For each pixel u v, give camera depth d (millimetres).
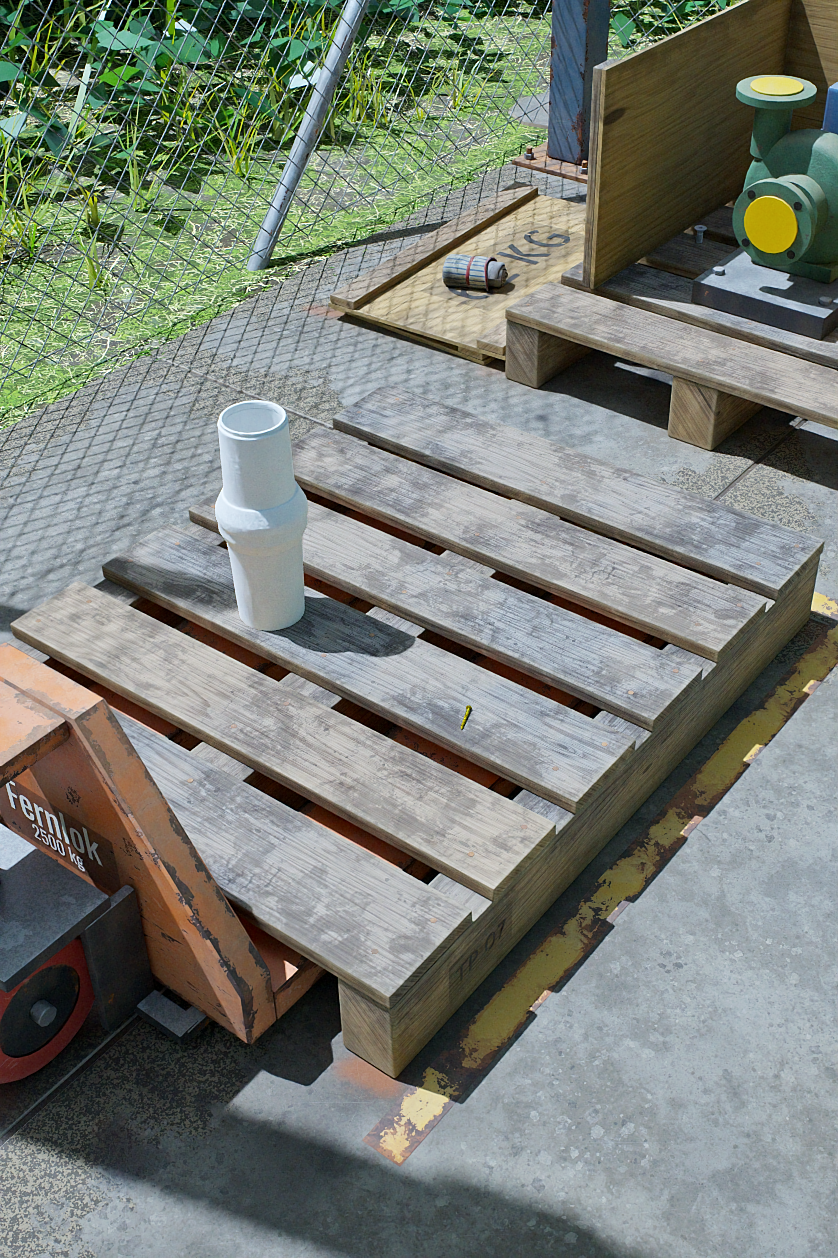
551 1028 1652
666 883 1816
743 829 1884
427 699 1872
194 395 2783
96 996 1591
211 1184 1511
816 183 2572
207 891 1536
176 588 2066
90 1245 1462
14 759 1431
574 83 3496
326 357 2890
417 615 2015
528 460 2310
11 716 1474
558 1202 1488
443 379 2812
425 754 1880
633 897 1798
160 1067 1622
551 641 1958
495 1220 1474
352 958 1552
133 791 1499
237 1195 1501
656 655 1931
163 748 1811
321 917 1597
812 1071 1602
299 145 3198
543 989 1694
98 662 1943
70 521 2461
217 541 2193
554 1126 1556
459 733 1821
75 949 1583
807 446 2599
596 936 1752
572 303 2731
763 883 1812
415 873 1757
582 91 3494
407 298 3003
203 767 1783
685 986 1694
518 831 1690
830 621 2212
